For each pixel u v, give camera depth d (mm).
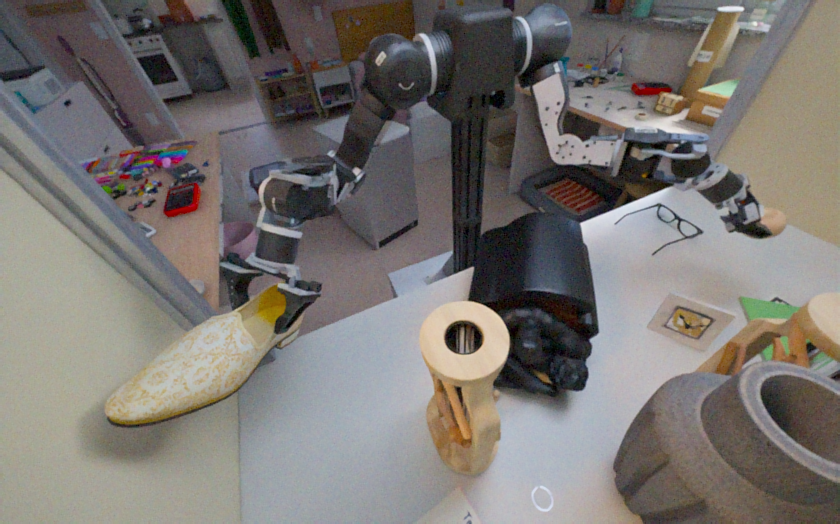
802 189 795
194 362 353
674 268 764
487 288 598
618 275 761
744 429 266
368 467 514
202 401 347
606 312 689
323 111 3892
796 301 673
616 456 468
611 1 1682
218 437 501
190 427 444
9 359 257
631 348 626
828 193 757
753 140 848
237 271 459
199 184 1188
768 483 264
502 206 2213
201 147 1464
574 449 510
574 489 473
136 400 302
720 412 291
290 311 440
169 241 956
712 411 302
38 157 318
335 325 720
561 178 2306
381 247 1998
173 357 351
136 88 3083
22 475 237
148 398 308
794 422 303
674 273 753
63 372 297
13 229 301
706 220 878
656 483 344
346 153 635
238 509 482
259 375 645
